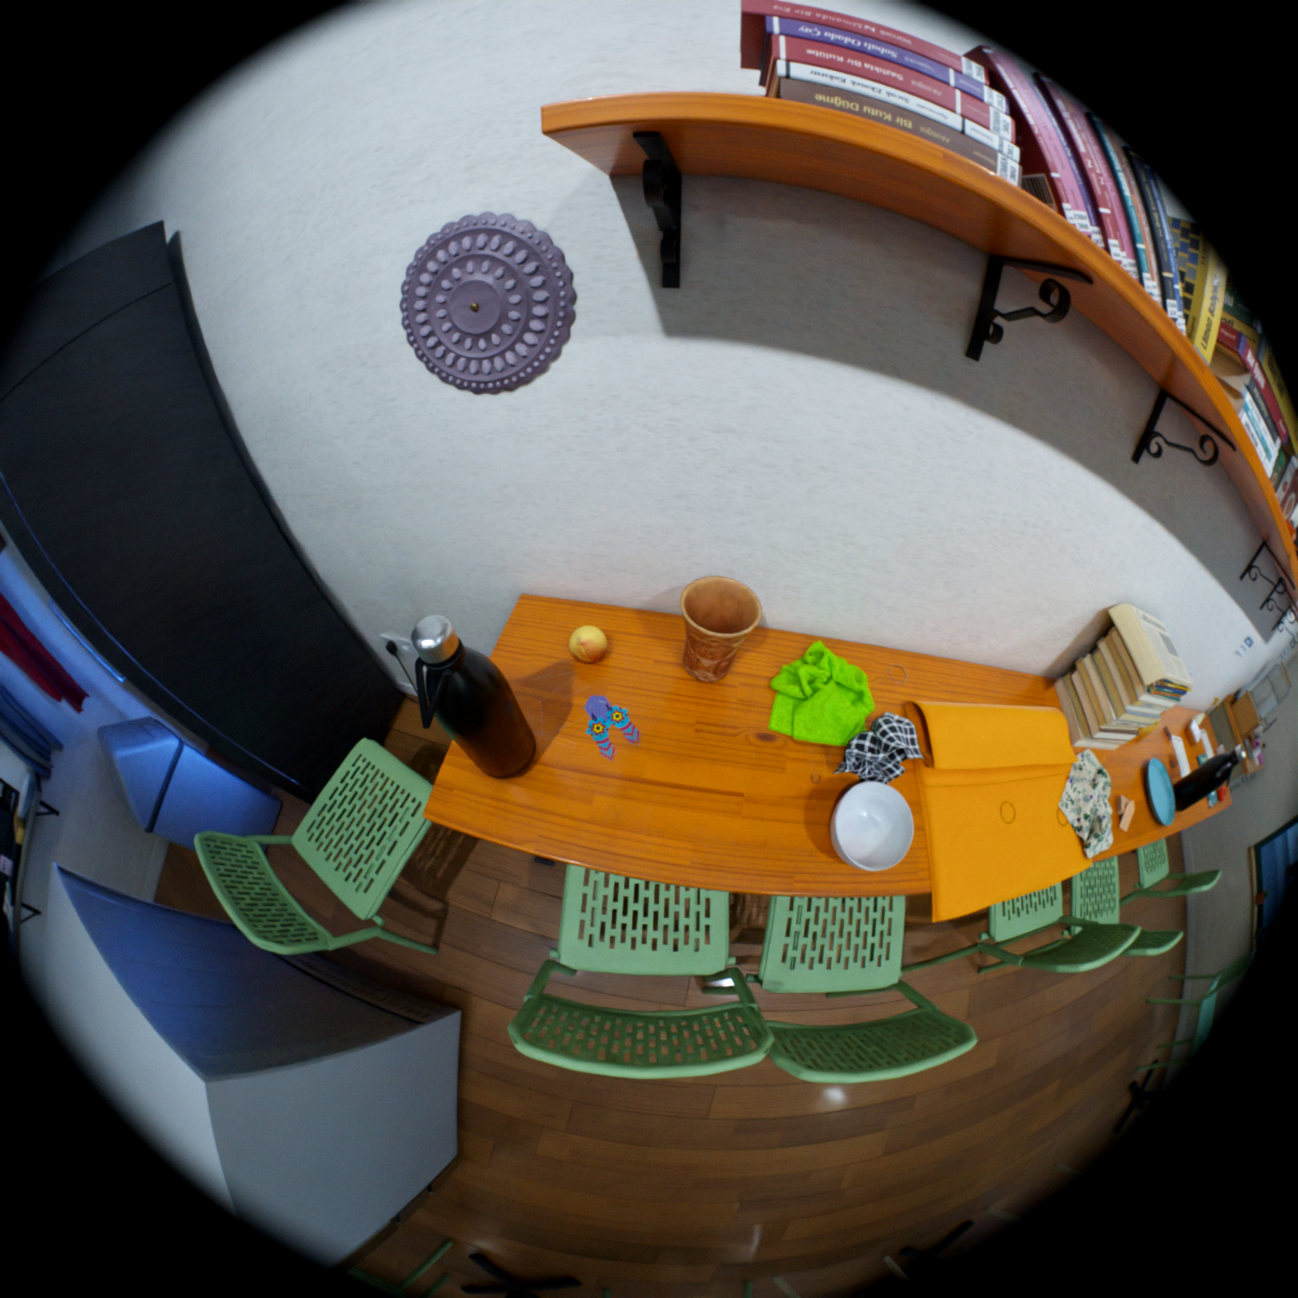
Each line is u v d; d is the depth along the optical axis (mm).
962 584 625
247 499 686
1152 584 390
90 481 219
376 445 642
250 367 469
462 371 504
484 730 492
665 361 468
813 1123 537
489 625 1064
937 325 313
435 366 498
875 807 571
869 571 671
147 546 416
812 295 346
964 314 283
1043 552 498
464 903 1092
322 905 1003
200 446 492
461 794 626
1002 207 81
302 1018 405
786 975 632
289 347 450
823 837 569
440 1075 594
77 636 369
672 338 439
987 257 201
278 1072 183
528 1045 365
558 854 569
